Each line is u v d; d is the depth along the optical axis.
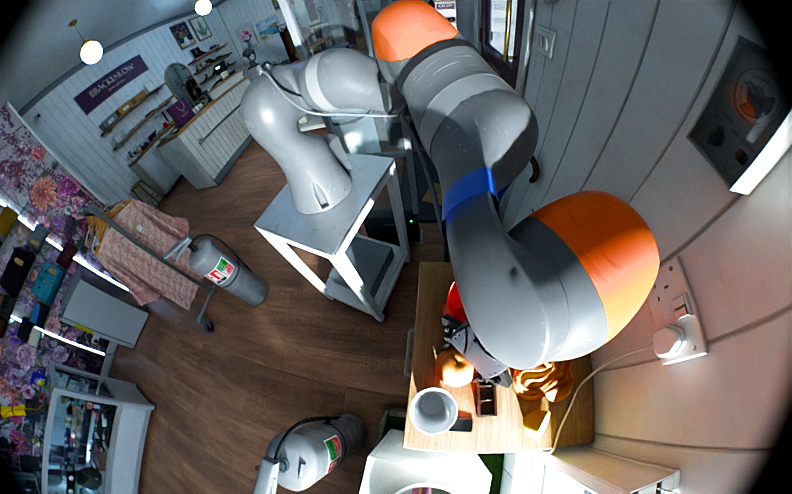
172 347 1.460
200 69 3.151
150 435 1.033
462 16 1.560
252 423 1.091
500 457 0.731
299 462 0.504
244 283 1.367
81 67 1.039
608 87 0.277
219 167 2.623
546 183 0.644
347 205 0.747
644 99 0.198
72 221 1.121
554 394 0.337
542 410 0.329
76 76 1.029
